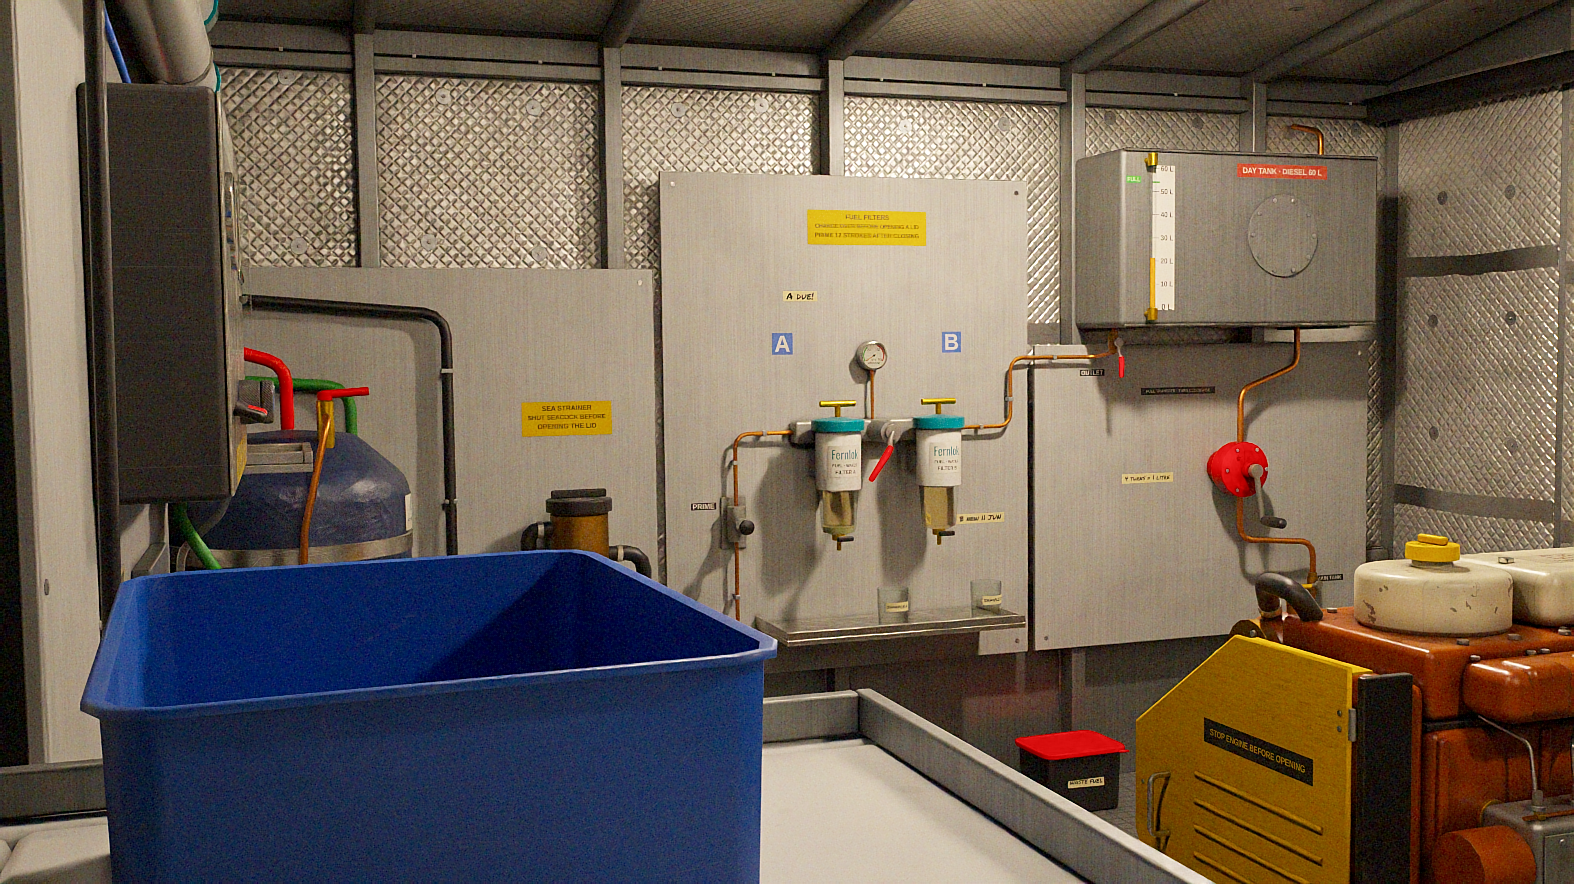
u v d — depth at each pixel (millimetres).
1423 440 3939
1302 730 1937
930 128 3604
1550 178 3520
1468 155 3758
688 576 3399
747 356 3416
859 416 3513
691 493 3391
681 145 3407
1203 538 3840
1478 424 3756
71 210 1264
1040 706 3795
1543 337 3551
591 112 3338
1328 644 2077
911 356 3548
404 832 561
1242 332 3906
